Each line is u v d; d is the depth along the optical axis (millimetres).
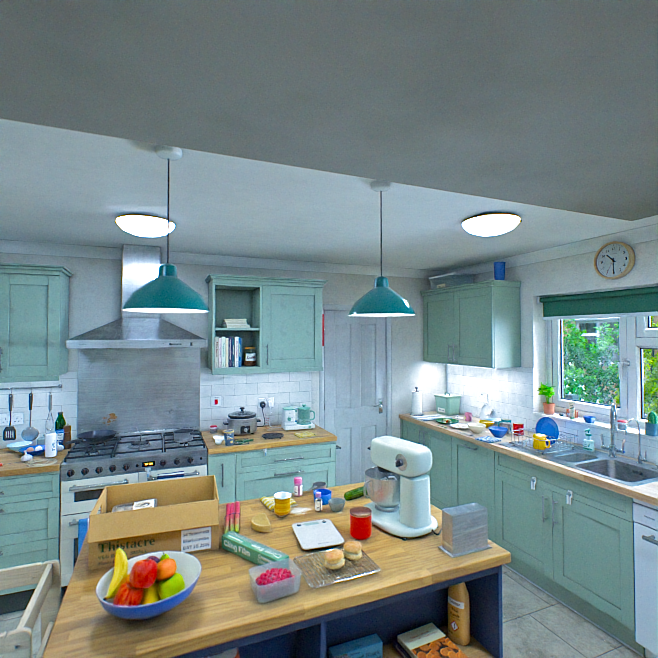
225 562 1512
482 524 1610
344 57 948
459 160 1508
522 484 2918
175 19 833
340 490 2212
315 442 3329
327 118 1214
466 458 3458
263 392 3792
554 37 885
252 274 3784
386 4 796
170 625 1184
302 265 3949
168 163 1555
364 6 801
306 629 1426
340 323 4132
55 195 2065
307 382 3957
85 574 1437
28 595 2650
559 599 2718
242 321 3439
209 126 1260
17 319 2841
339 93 1089
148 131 1291
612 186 1774
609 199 1944
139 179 1854
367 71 998
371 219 2500
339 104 1141
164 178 1843
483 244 3195
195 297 1498
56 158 1633
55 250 3188
